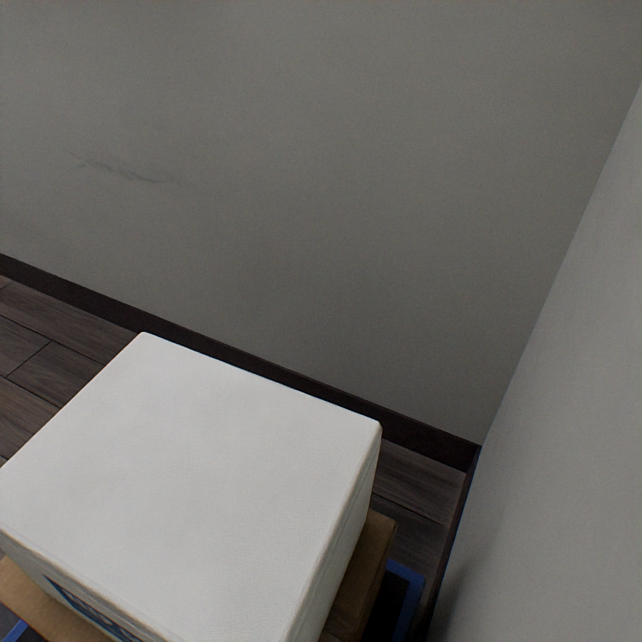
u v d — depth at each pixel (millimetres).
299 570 329
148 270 1135
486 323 760
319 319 946
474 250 696
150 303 1219
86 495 374
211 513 361
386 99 630
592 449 222
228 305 1063
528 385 544
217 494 372
